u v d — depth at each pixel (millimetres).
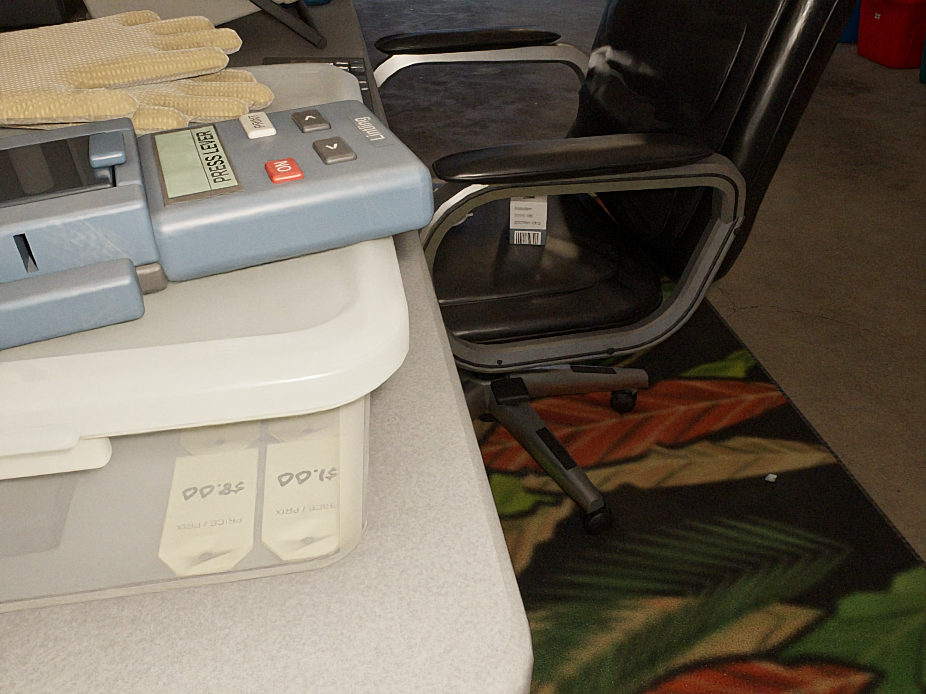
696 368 1766
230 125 384
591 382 1563
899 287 2057
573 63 1515
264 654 331
